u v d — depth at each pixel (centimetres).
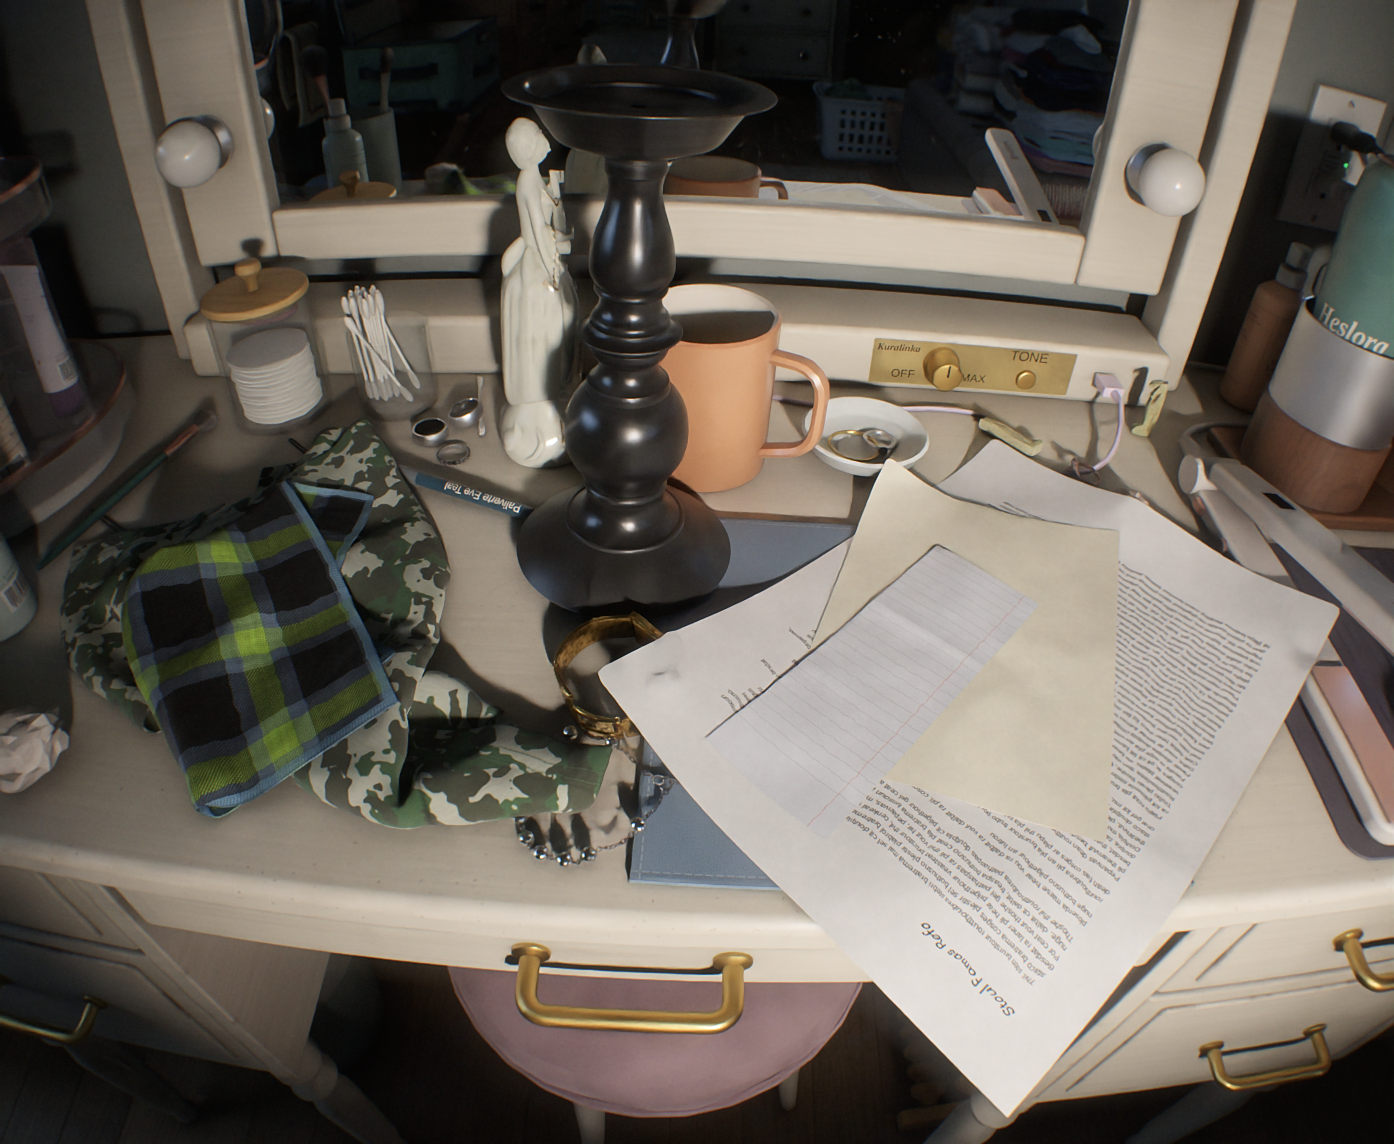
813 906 31.1
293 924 36.0
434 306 58.6
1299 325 47.7
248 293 50.0
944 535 47.6
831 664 40.0
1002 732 37.2
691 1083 54.2
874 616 42.5
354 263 64.8
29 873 35.4
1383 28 48.9
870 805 34.4
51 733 32.4
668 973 37.5
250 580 40.3
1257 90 47.3
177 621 37.4
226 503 48.5
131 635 36.2
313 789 32.9
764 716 37.4
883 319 58.9
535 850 31.9
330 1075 63.4
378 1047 92.8
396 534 44.3
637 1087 53.8
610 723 36.0
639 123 27.8
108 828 31.6
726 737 36.1
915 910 31.0
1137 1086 56.4
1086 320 61.4
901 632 41.7
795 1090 85.9
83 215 60.5
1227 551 46.6
